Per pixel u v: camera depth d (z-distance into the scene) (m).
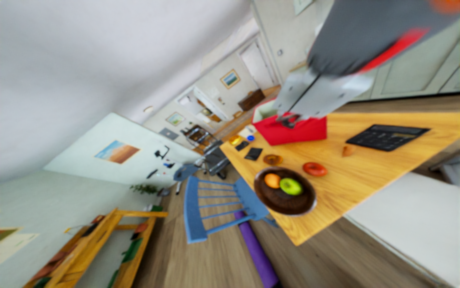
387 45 0.082
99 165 1.680
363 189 0.261
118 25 0.618
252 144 0.718
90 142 1.477
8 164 0.977
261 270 0.581
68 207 1.312
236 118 3.658
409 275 0.405
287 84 0.174
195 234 0.336
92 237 0.975
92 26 0.547
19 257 0.897
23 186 1.225
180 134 3.537
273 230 0.748
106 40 0.643
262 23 1.446
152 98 1.880
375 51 0.088
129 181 2.025
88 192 1.561
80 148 1.473
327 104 0.173
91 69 0.733
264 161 0.503
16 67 0.495
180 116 3.215
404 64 0.721
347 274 0.476
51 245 1.033
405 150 0.270
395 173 0.250
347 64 0.105
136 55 0.879
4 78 0.500
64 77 0.665
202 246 0.958
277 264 0.618
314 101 0.179
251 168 0.547
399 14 0.068
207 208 1.273
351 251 0.513
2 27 0.388
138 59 0.928
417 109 0.794
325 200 0.286
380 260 0.457
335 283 0.476
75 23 0.499
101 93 0.984
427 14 0.065
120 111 1.517
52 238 1.068
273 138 0.506
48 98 0.710
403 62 0.717
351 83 0.138
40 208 1.173
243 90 3.495
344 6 0.080
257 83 4.395
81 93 0.844
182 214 1.459
